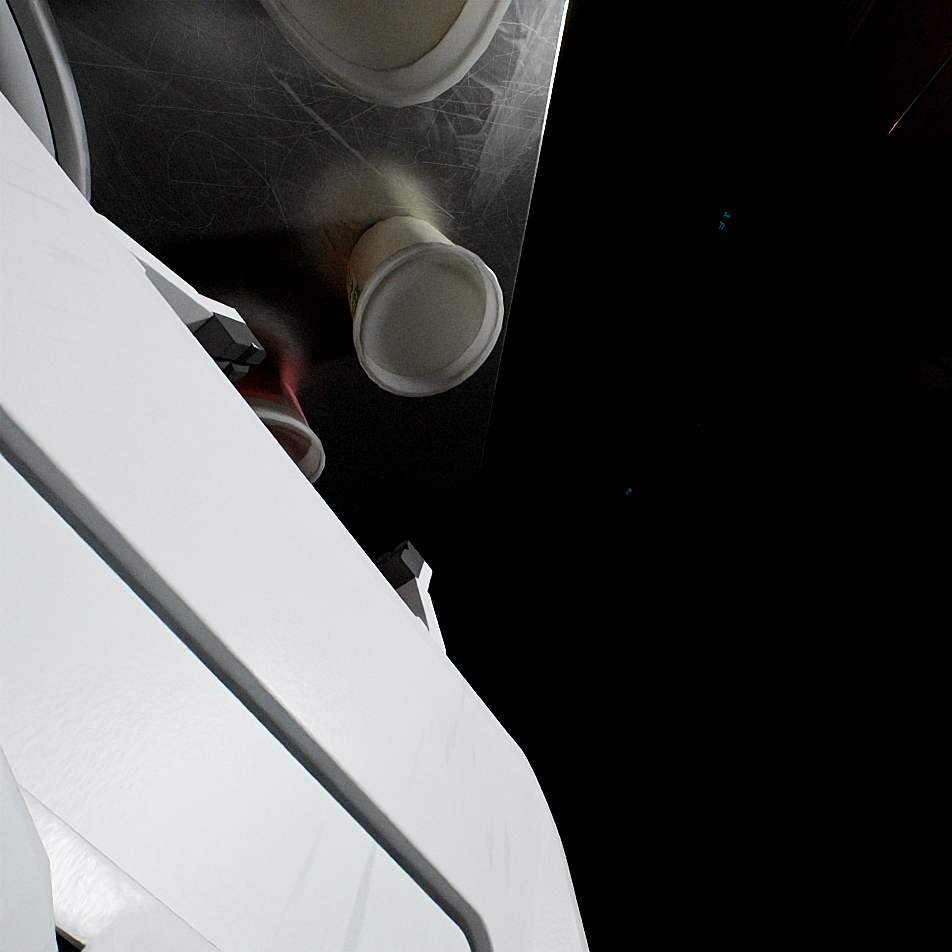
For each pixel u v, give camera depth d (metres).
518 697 2.432
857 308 0.996
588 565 2.956
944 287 0.856
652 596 2.856
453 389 0.435
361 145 0.220
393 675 0.058
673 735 2.377
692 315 1.433
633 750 2.319
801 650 2.301
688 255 1.391
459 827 0.051
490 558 2.933
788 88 1.004
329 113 0.204
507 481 2.875
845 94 0.898
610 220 1.313
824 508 1.938
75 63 0.160
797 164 1.017
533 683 2.482
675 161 1.232
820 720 2.329
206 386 0.058
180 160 0.196
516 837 0.061
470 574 2.853
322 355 0.327
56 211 0.051
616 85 0.980
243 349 0.100
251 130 0.197
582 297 1.575
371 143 0.221
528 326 1.580
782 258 1.114
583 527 2.872
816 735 2.387
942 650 1.676
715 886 1.844
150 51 0.165
